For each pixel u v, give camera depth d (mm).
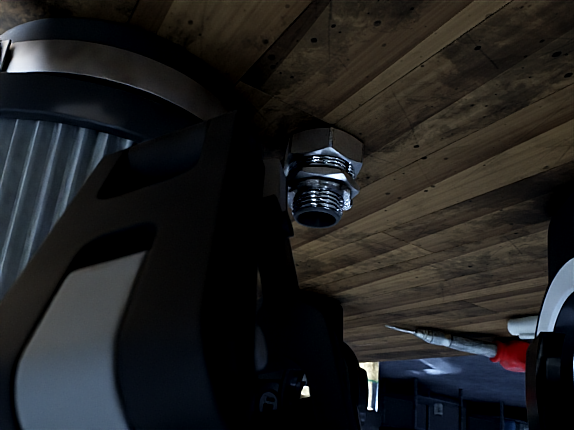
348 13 151
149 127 145
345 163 204
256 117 206
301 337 79
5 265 134
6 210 141
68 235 61
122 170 79
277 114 202
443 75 169
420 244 301
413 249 309
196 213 52
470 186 232
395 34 156
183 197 57
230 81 188
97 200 67
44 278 53
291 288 85
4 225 140
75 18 167
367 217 277
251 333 51
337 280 387
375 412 6527
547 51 153
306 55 169
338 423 73
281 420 79
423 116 190
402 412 6740
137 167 80
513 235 272
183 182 61
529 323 392
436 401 6198
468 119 188
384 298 412
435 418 6996
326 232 305
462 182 230
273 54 171
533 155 203
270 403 640
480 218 259
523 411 7524
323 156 202
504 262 308
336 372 75
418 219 271
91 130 147
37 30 169
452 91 175
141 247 57
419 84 174
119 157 80
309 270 374
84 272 51
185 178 62
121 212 60
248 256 58
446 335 475
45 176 145
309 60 171
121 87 161
